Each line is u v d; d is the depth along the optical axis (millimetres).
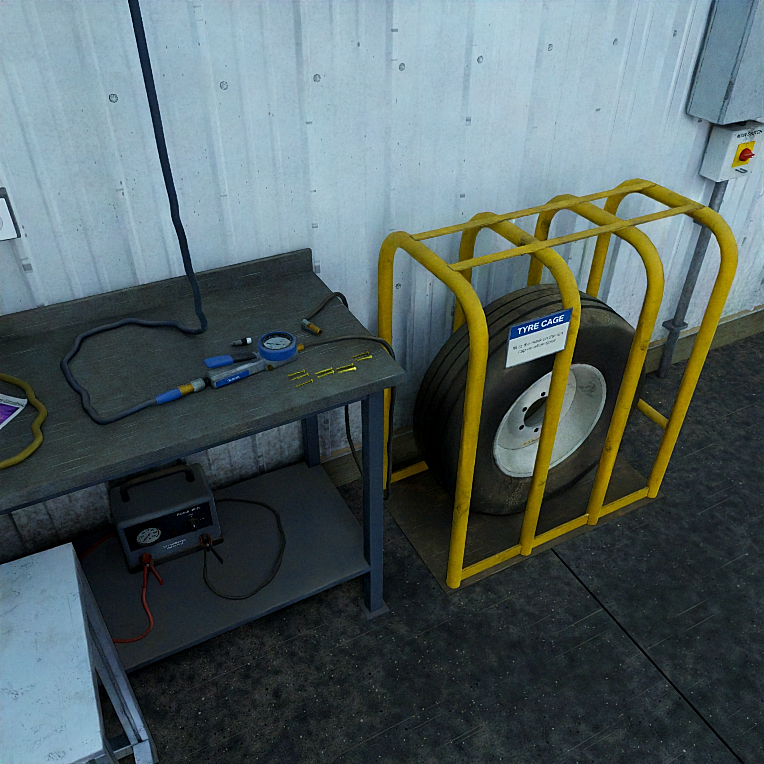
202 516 1825
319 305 1643
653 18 1954
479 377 1573
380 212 1883
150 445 1266
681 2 1969
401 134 1782
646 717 1752
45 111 1381
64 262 1558
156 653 1650
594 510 2207
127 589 1794
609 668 1858
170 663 1865
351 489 2381
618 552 2169
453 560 1976
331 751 1682
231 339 1546
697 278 2753
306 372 1448
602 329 1905
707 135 2320
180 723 1735
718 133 2267
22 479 1196
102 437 1283
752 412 2722
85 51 1341
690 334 2909
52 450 1255
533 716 1753
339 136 1701
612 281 2483
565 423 2230
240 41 1476
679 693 1811
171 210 1177
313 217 1774
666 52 2019
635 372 1870
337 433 2278
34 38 1304
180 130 1521
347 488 2385
